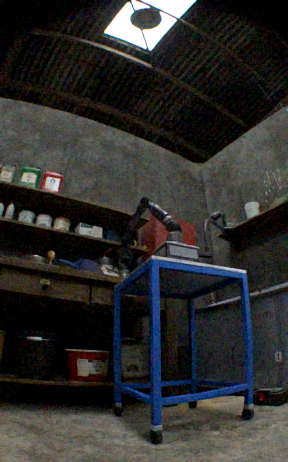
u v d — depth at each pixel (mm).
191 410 1381
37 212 1996
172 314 1750
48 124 2278
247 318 1180
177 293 1662
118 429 1011
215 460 610
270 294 1605
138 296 1644
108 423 1106
